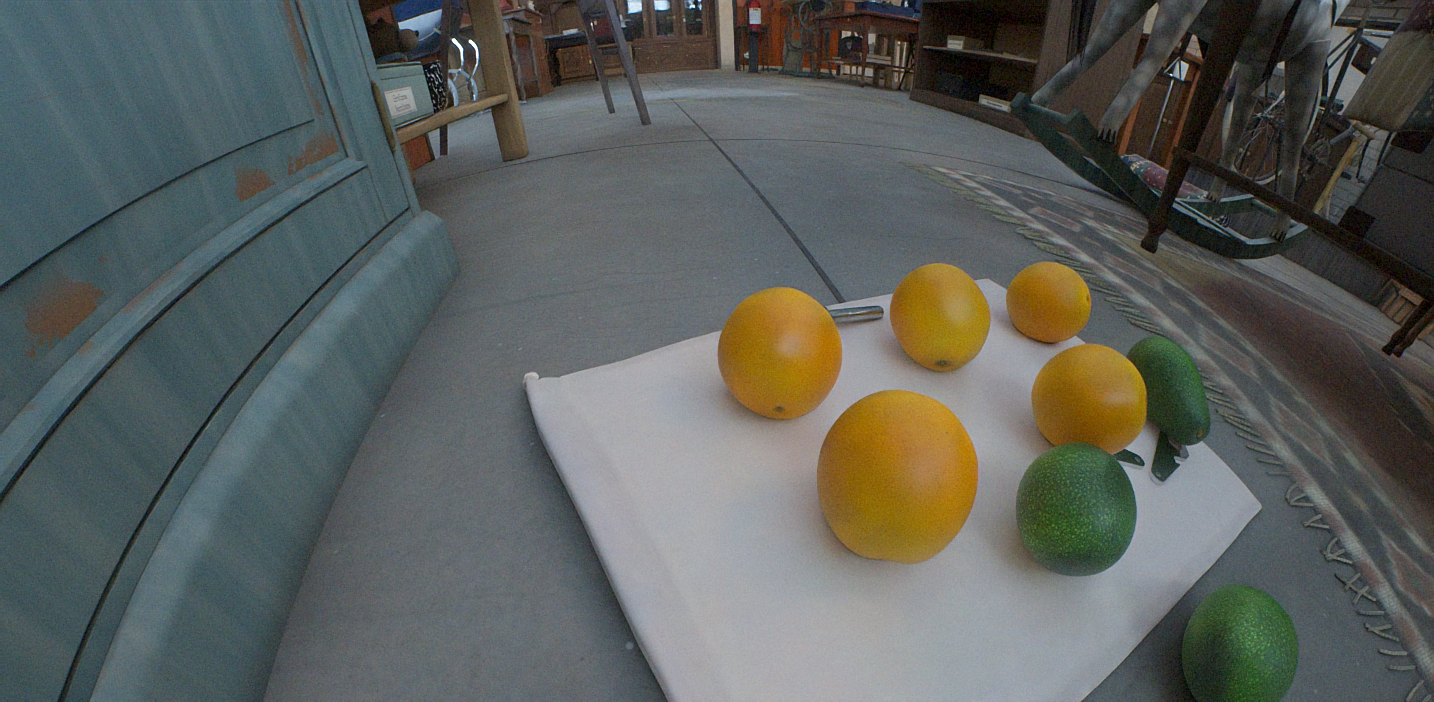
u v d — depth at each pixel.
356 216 0.277
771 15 4.208
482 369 0.326
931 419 0.155
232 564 0.183
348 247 0.275
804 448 0.243
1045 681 0.168
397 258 0.328
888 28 2.279
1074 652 0.173
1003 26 1.522
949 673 0.175
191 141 0.122
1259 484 0.222
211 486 0.176
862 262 0.393
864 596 0.192
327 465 0.259
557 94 3.076
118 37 0.064
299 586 0.232
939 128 1.166
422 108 0.509
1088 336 0.324
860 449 0.164
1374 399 0.305
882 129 1.000
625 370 0.297
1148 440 0.241
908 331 0.260
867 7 2.157
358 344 0.284
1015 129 1.452
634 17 5.094
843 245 0.418
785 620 0.187
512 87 0.743
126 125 0.086
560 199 0.585
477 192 0.700
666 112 1.233
